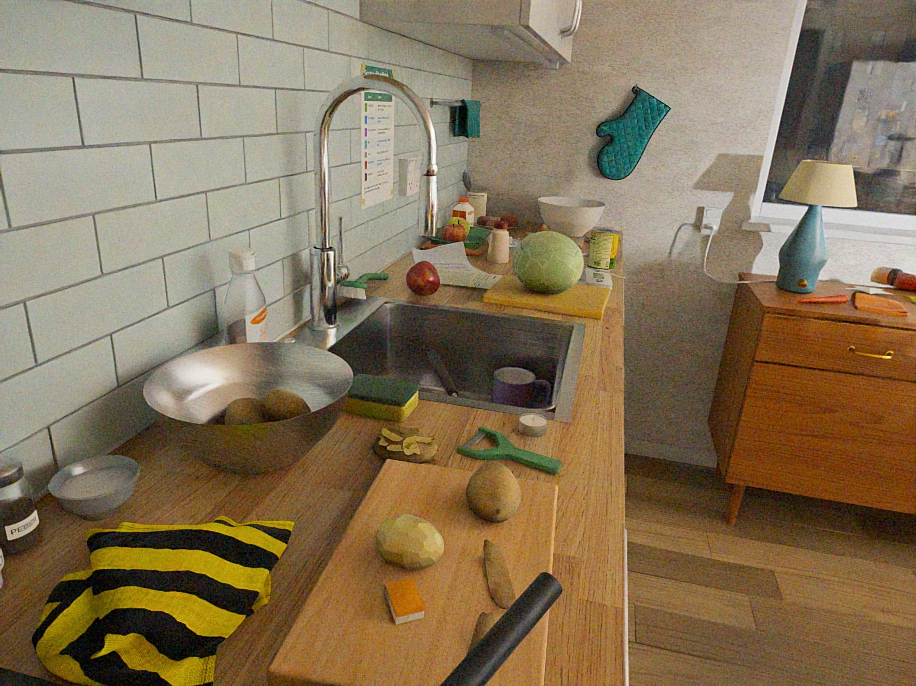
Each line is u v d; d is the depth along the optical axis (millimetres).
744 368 1990
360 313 1260
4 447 608
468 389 1360
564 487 729
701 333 2363
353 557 572
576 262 1350
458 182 2264
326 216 1092
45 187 613
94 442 721
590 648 513
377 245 1544
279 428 649
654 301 2364
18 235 592
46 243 623
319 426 691
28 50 577
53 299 640
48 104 604
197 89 814
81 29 629
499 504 613
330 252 1106
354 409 861
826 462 1949
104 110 671
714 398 2379
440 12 1226
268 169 1005
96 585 511
